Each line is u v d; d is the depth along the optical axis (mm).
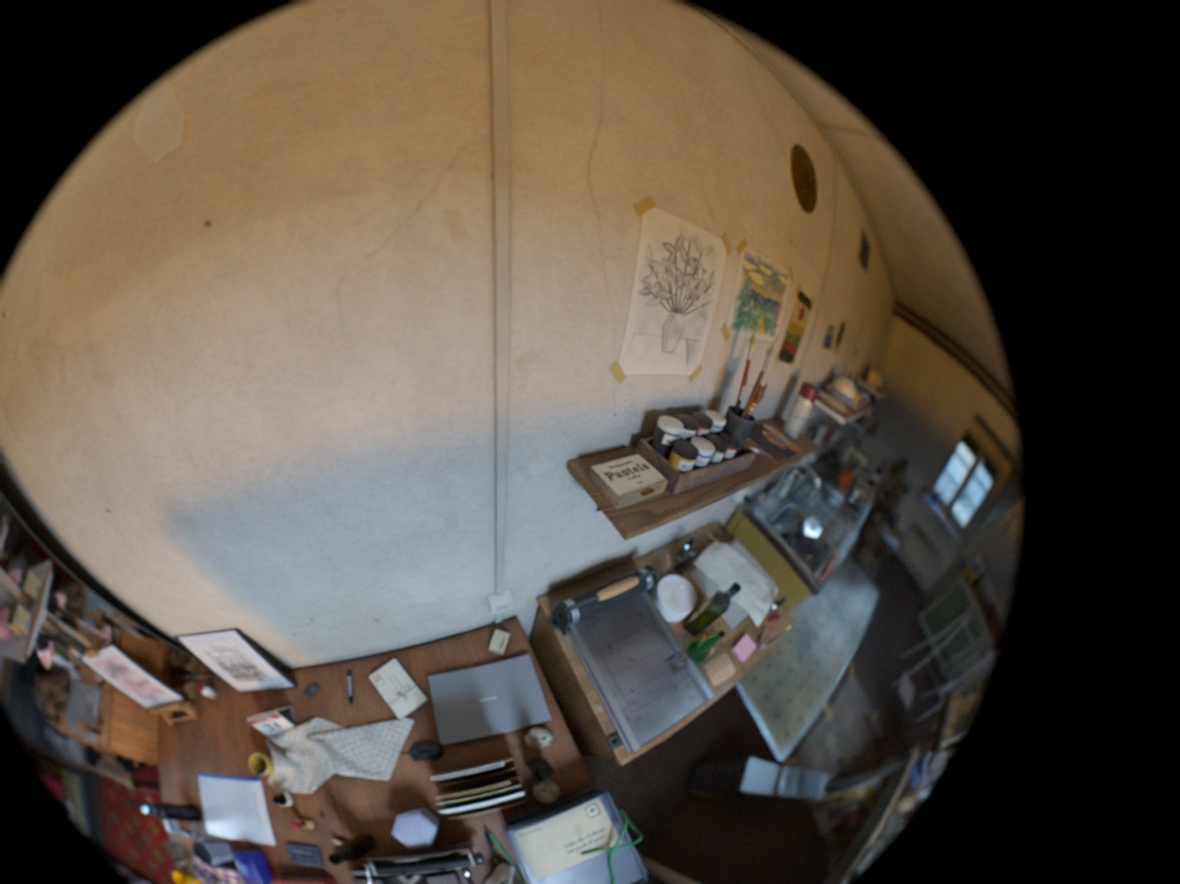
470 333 366
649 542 1019
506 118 168
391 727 714
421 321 335
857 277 434
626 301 391
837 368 797
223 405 299
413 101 136
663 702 644
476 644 939
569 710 916
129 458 260
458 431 463
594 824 428
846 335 656
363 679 831
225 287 213
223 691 703
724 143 183
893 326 808
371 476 463
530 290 347
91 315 115
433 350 366
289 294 254
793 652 1289
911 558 1240
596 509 739
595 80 126
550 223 287
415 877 343
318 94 92
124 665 394
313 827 428
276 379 313
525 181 241
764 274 394
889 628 1042
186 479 332
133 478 279
